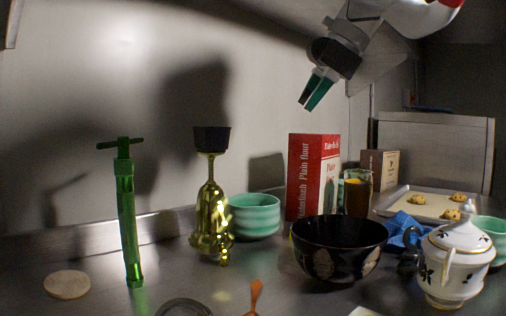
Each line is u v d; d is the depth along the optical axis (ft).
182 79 1.965
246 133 2.480
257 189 2.646
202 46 2.053
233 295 1.197
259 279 1.354
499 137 6.522
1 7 0.930
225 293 1.210
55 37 1.256
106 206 1.628
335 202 2.446
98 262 1.348
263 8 2.248
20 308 0.762
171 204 1.994
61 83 1.339
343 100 3.743
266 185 2.732
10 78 1.089
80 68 1.415
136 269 1.160
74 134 1.441
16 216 1.175
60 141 1.377
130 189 1.131
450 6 0.919
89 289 1.071
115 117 1.631
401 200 2.844
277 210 1.839
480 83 6.814
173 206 2.007
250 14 2.372
